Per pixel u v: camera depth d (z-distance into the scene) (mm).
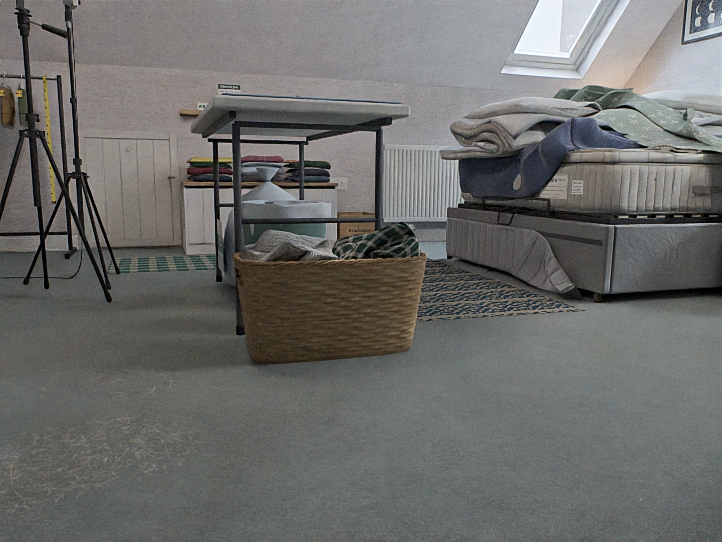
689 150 2617
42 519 914
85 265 3399
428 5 4106
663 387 1521
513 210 3183
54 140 3919
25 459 1104
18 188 3897
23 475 1046
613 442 1202
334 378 1561
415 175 4657
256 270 1598
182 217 4196
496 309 2386
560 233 2737
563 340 1948
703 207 2658
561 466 1100
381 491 1006
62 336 1930
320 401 1402
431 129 4734
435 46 4391
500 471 1078
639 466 1103
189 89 4128
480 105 4834
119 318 2176
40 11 3575
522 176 3005
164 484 1021
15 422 1266
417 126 4693
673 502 982
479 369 1646
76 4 2650
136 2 3656
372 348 1748
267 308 1629
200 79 4141
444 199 4775
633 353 1812
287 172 4216
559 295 2687
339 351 1718
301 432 1232
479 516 935
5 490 996
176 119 4132
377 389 1484
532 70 4860
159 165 4133
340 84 4451
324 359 1710
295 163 4022
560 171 2783
